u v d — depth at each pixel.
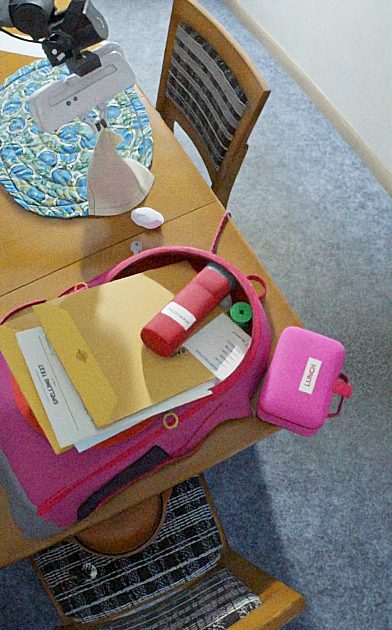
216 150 1.340
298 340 0.887
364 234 1.971
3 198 1.118
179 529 1.082
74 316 0.832
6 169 1.151
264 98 1.119
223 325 0.916
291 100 2.296
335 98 2.135
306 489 1.559
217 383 0.913
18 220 1.091
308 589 1.425
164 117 1.593
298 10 2.079
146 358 0.826
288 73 2.374
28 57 1.341
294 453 1.609
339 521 1.513
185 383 0.820
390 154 1.954
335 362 0.872
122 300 0.882
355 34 1.817
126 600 1.023
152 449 0.813
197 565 1.057
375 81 1.840
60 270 1.036
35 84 1.280
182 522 1.089
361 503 1.536
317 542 1.487
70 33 0.809
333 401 1.682
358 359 1.746
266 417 0.874
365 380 1.713
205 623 0.728
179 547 1.065
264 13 2.343
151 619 0.836
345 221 1.997
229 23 2.565
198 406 0.830
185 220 1.088
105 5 2.655
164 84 1.501
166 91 1.499
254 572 0.851
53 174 1.138
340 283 1.876
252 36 2.514
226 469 1.588
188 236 1.071
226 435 0.893
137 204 1.104
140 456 0.811
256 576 0.830
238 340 0.906
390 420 1.651
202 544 1.073
